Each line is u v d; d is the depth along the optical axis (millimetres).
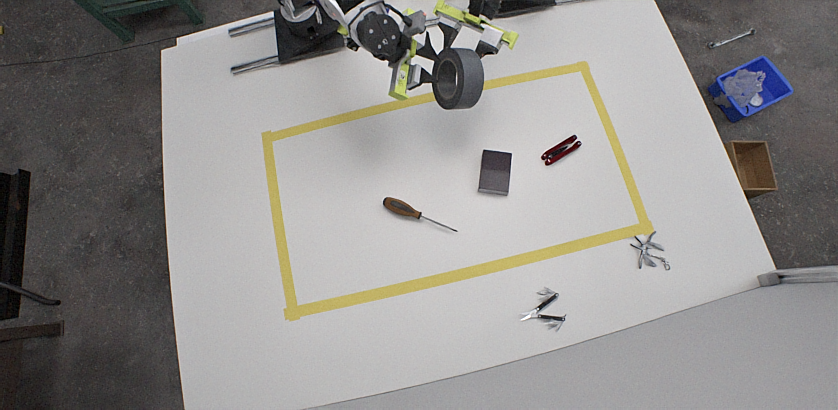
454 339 834
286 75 994
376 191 914
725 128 1766
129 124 1845
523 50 995
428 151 934
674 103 953
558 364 684
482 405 554
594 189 904
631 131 936
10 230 1721
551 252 872
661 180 905
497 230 886
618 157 921
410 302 854
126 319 1617
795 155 1726
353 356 830
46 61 1950
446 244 882
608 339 773
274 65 1003
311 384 817
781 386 341
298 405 807
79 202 1753
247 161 940
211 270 879
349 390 813
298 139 950
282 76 994
